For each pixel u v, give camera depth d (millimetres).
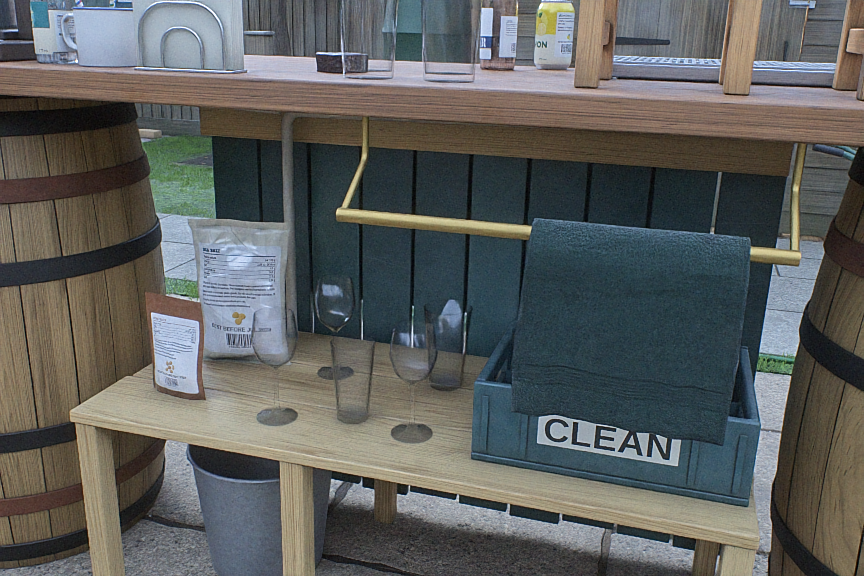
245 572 1549
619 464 1189
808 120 900
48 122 1409
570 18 1418
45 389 1489
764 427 2261
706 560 1585
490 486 1188
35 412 1498
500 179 1564
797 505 1232
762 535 1778
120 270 1552
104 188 1500
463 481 1199
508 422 1223
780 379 2575
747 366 1300
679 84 1153
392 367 1587
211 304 1553
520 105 987
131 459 1677
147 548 1682
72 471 1572
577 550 1711
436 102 1016
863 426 1092
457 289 1654
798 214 926
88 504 1435
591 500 1160
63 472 1562
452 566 1651
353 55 1201
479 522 1798
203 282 1549
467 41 4948
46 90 1178
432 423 1370
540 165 1534
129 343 1597
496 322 1650
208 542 1599
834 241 1180
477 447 1250
